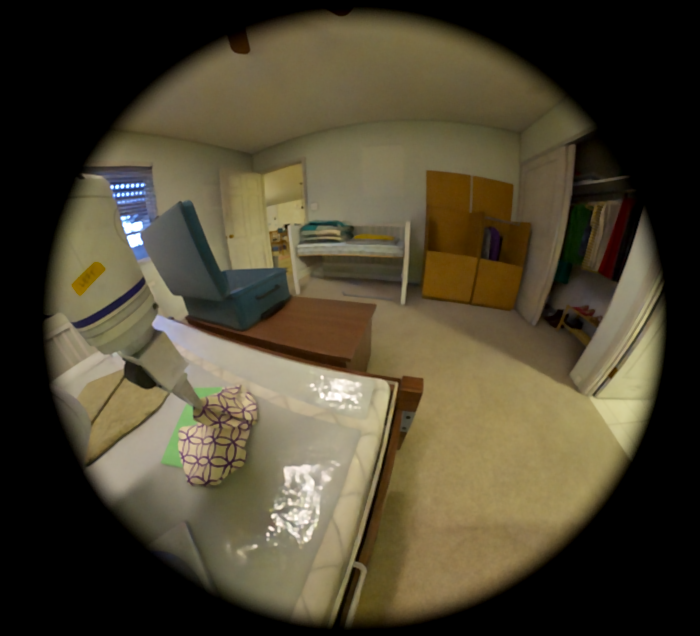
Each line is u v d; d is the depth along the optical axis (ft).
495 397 2.923
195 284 2.052
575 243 3.331
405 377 1.790
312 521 0.579
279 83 2.722
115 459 0.497
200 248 1.599
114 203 0.235
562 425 1.908
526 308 5.483
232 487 0.667
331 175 7.457
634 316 1.211
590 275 3.504
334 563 0.408
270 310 2.926
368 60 2.151
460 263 6.143
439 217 7.007
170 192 4.323
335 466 0.872
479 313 6.109
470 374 3.586
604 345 1.898
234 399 1.106
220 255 7.844
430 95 3.337
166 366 0.534
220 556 0.327
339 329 2.560
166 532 0.318
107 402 0.835
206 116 3.122
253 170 8.070
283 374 1.556
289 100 3.650
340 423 1.146
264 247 10.117
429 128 5.129
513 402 2.710
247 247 8.784
